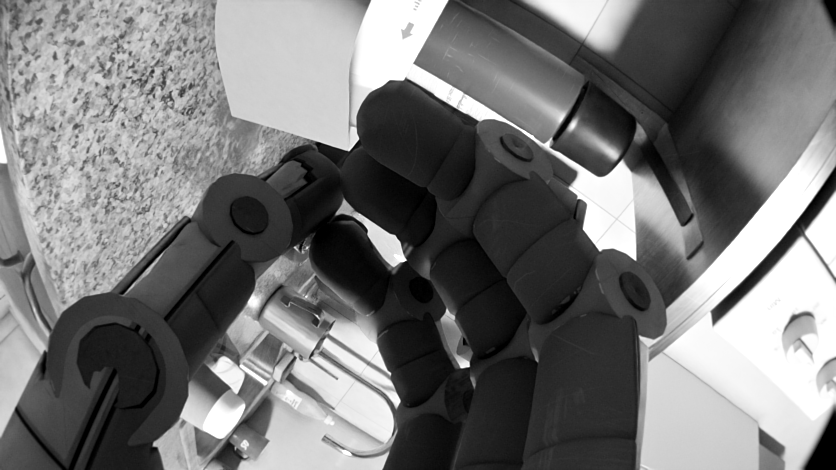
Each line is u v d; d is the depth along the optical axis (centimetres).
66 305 22.2
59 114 15.4
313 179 9.5
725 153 33.8
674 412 64.2
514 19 58.1
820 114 18.8
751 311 24.9
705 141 39.6
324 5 18.3
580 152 44.2
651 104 54.9
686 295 27.6
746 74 33.9
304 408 129.5
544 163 7.2
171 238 7.5
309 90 23.2
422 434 8.0
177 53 21.0
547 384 5.1
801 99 22.0
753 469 58.5
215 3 21.2
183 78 22.8
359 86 30.2
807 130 20.4
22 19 10.5
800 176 19.0
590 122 42.1
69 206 19.0
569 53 57.1
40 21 11.5
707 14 43.8
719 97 39.6
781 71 26.2
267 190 8.4
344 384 126.7
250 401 114.6
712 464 57.3
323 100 23.5
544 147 66.3
